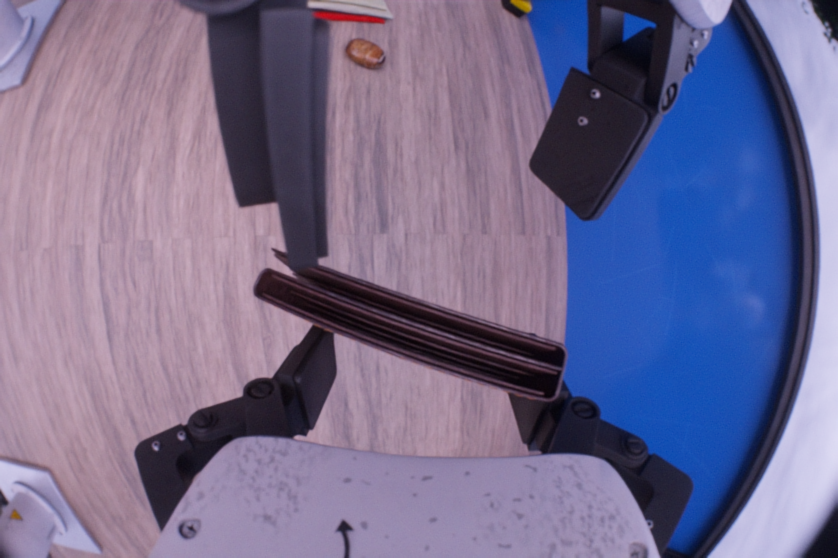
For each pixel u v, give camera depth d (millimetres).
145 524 196
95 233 212
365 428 383
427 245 432
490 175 500
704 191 332
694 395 337
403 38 408
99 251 215
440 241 444
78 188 194
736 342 274
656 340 433
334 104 356
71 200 190
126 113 219
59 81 148
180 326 268
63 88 156
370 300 95
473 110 483
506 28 555
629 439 58
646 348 452
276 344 326
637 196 465
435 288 440
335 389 362
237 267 304
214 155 285
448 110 453
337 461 50
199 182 278
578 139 69
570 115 69
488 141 500
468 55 482
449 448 465
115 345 223
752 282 252
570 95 67
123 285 232
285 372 83
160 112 244
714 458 254
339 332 74
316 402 98
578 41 504
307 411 89
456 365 110
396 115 404
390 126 399
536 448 85
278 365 326
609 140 60
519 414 97
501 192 514
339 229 365
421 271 427
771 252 215
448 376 457
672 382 387
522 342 73
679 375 376
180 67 248
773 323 205
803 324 135
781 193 184
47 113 148
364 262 383
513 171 534
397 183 406
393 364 406
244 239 307
